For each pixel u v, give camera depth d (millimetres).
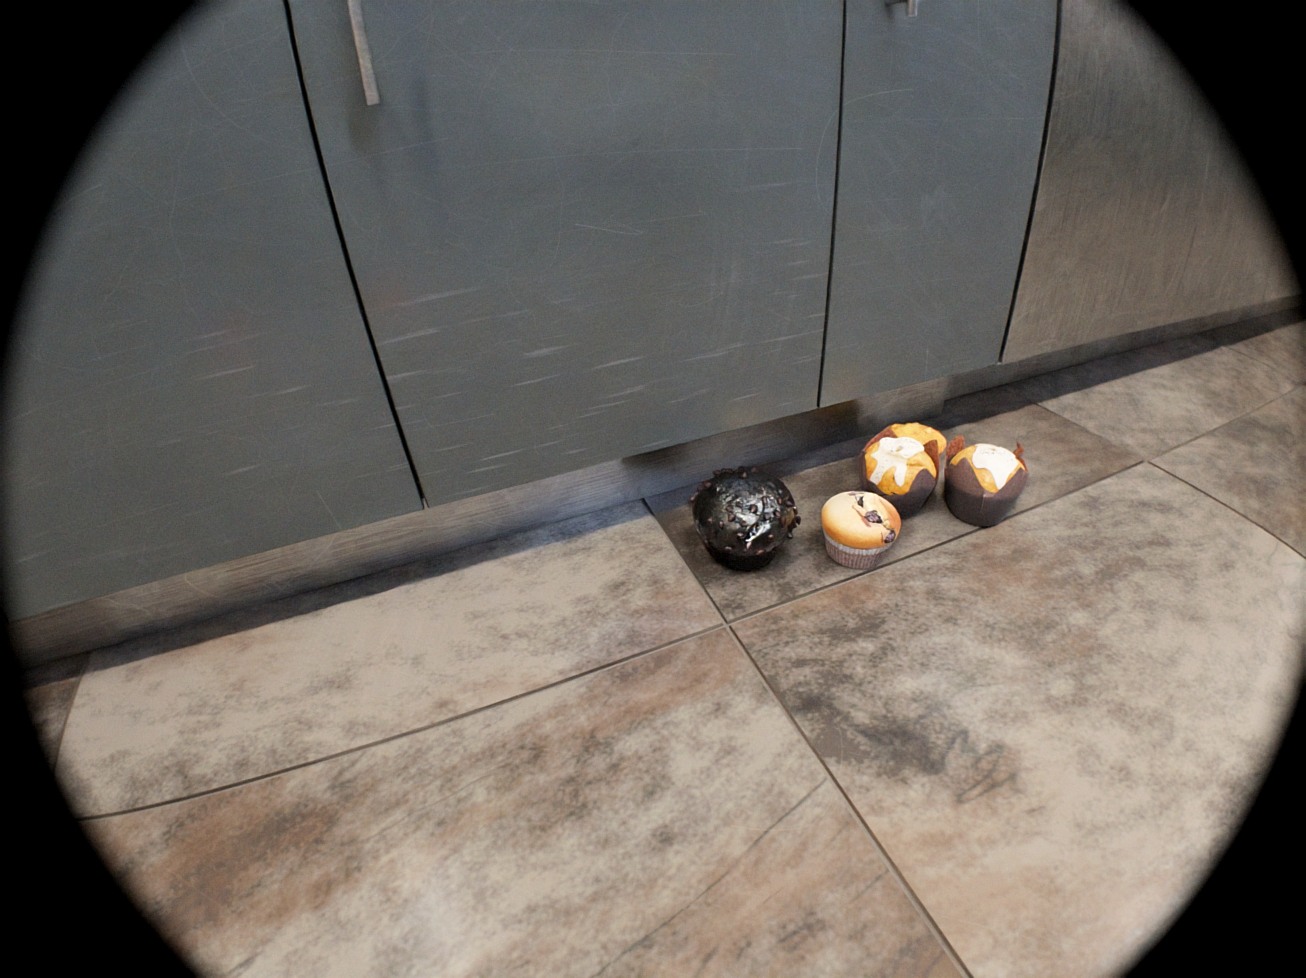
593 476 631
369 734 429
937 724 410
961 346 647
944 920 302
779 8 401
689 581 552
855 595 524
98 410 360
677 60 396
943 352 641
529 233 421
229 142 321
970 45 467
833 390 607
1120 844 320
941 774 377
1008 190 563
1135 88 554
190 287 351
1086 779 360
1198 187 677
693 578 560
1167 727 382
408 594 559
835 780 383
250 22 292
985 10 454
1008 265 614
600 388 505
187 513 420
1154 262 711
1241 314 1089
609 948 305
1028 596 506
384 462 465
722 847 350
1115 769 362
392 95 345
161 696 460
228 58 297
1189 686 407
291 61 313
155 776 394
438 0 326
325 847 355
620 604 532
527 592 553
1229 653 426
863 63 444
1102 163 590
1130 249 679
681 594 538
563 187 413
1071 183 587
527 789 389
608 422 525
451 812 377
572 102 387
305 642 512
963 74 480
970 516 586
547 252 432
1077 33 494
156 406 376
